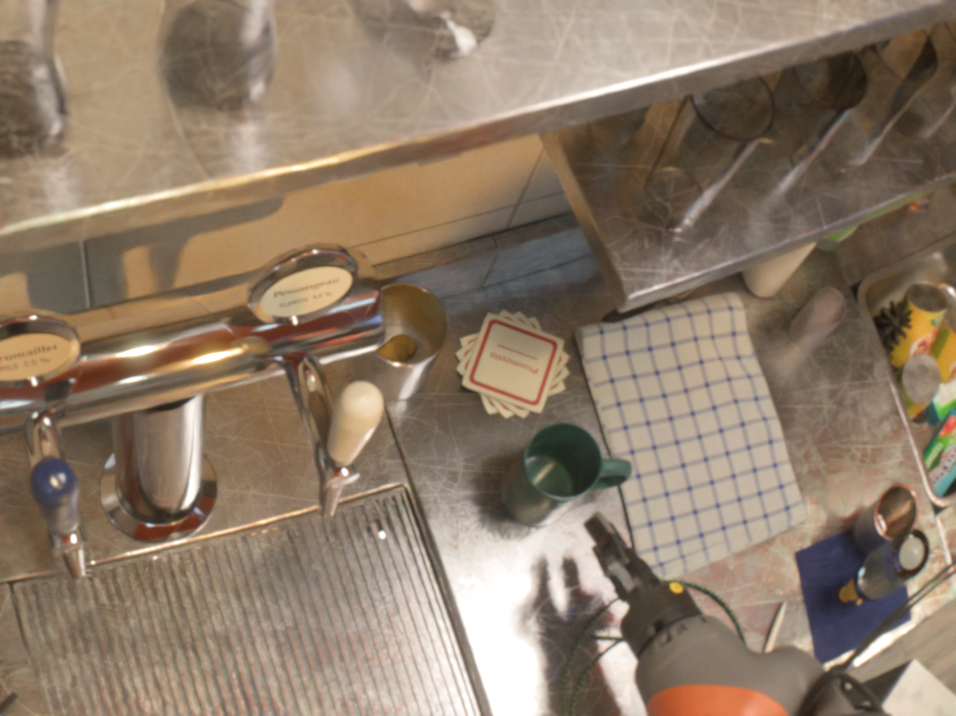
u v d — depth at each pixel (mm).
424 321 1304
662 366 1304
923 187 907
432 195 1204
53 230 565
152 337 912
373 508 1224
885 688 1106
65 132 586
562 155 933
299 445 1270
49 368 869
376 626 1149
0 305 1160
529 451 1238
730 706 825
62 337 851
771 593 1137
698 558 1167
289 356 928
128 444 1038
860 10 631
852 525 1172
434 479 1245
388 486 1216
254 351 920
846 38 630
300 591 1152
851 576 1128
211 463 1253
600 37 618
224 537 1187
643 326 1317
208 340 915
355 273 885
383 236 1247
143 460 1052
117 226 577
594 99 600
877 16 629
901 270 1370
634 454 1242
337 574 1183
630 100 611
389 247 1272
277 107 594
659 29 621
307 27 621
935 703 1050
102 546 1207
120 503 1220
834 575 1137
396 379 1247
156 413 955
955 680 1755
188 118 590
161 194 567
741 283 1366
